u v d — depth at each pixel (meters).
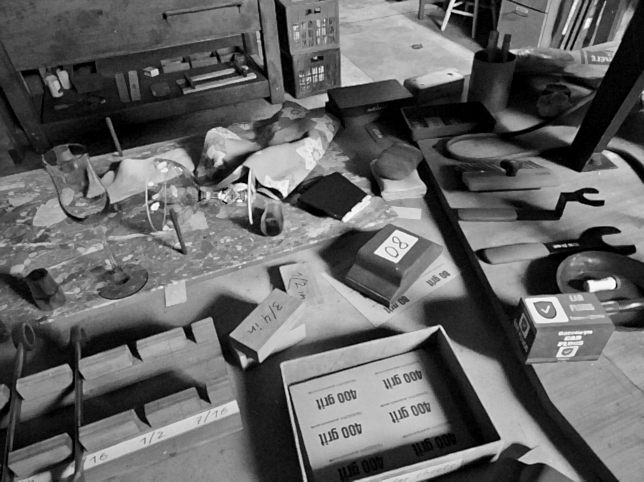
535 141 0.765
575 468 0.400
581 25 3.043
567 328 0.424
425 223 0.653
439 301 0.546
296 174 0.716
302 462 0.380
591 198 0.646
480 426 0.422
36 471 0.384
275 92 3.024
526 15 3.092
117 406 0.454
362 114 0.866
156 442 0.421
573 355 0.447
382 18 4.323
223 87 2.907
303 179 0.739
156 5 2.513
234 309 0.551
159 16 2.549
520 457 0.398
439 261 0.594
